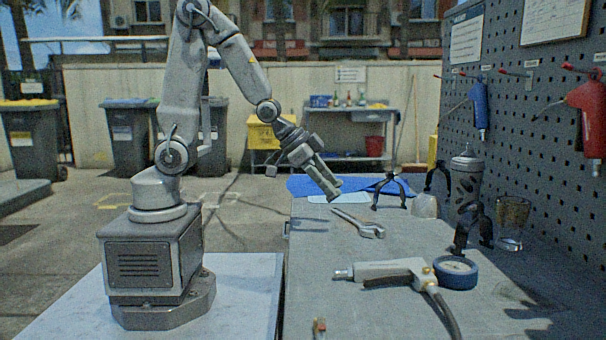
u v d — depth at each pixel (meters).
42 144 4.520
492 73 0.965
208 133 1.263
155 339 0.760
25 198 3.841
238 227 3.228
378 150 5.097
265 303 0.882
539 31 0.758
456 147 1.191
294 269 0.666
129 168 4.962
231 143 5.527
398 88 5.360
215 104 4.718
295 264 0.684
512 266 0.668
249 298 0.904
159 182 0.792
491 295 0.577
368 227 0.818
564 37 0.687
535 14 0.771
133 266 0.767
